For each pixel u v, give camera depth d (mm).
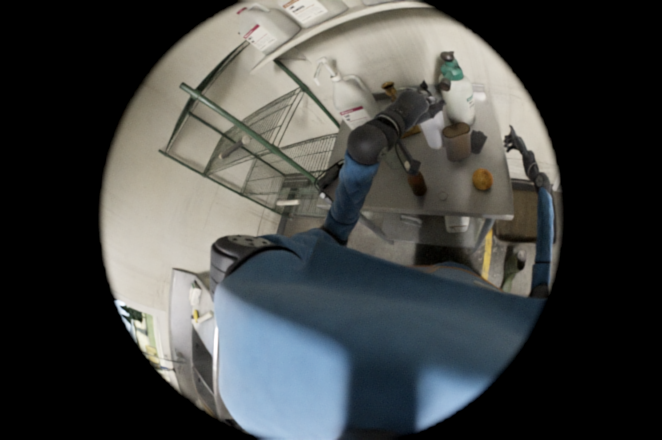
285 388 72
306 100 1013
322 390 63
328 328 81
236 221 1774
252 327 100
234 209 1749
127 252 851
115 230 741
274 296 119
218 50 621
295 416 60
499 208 428
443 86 411
